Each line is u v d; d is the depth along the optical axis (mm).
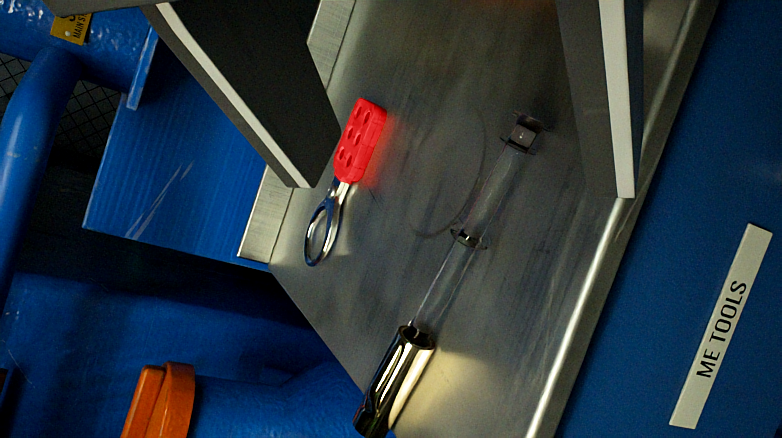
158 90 559
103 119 2175
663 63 204
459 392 254
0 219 405
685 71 204
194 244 600
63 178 987
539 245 235
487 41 312
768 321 262
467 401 248
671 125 207
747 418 271
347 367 354
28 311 519
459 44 339
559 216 229
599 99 95
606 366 230
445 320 278
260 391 481
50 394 540
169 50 555
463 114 314
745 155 235
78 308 534
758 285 255
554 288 221
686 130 221
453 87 331
